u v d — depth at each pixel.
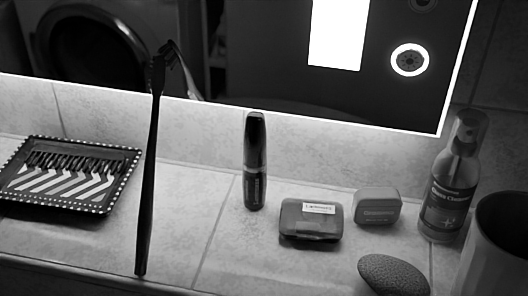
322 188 0.583
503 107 0.485
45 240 0.523
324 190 0.581
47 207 0.539
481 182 0.540
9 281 0.525
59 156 0.601
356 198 0.528
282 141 0.561
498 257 0.395
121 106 0.577
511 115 0.488
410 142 0.529
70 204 0.546
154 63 0.461
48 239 0.524
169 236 0.530
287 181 0.588
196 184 0.585
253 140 0.499
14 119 0.622
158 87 0.465
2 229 0.532
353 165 0.561
